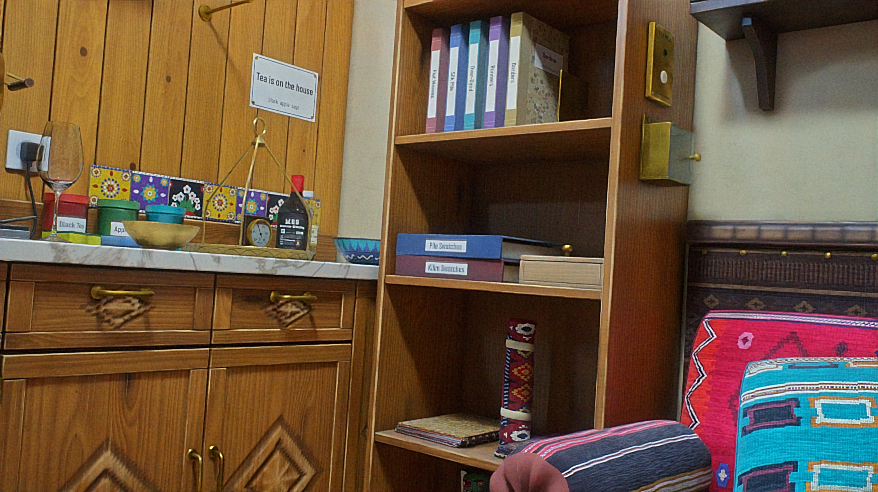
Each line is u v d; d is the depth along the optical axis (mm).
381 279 1852
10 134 1705
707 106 1720
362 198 2401
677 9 1656
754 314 1529
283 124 2283
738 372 1475
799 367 1291
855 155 1522
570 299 1891
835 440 1164
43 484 1324
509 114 1730
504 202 2037
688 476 1285
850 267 1471
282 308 1699
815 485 1121
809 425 1195
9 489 1276
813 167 1570
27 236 1328
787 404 1239
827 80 1564
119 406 1423
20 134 1721
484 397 2034
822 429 1182
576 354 1869
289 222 2012
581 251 1881
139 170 1950
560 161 1936
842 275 1479
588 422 1836
